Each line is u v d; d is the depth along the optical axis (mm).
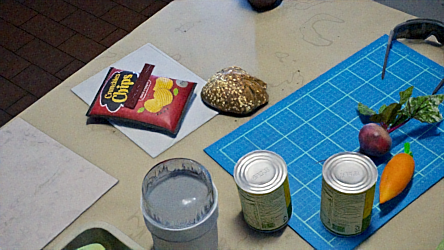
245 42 1347
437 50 1289
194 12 1429
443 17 2315
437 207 1035
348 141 1137
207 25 1394
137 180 1116
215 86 1206
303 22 1377
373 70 1256
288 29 1365
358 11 1391
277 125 1175
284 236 1018
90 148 1175
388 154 1110
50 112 1246
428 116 1107
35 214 1077
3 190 1117
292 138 1151
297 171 1099
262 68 1288
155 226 896
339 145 1132
